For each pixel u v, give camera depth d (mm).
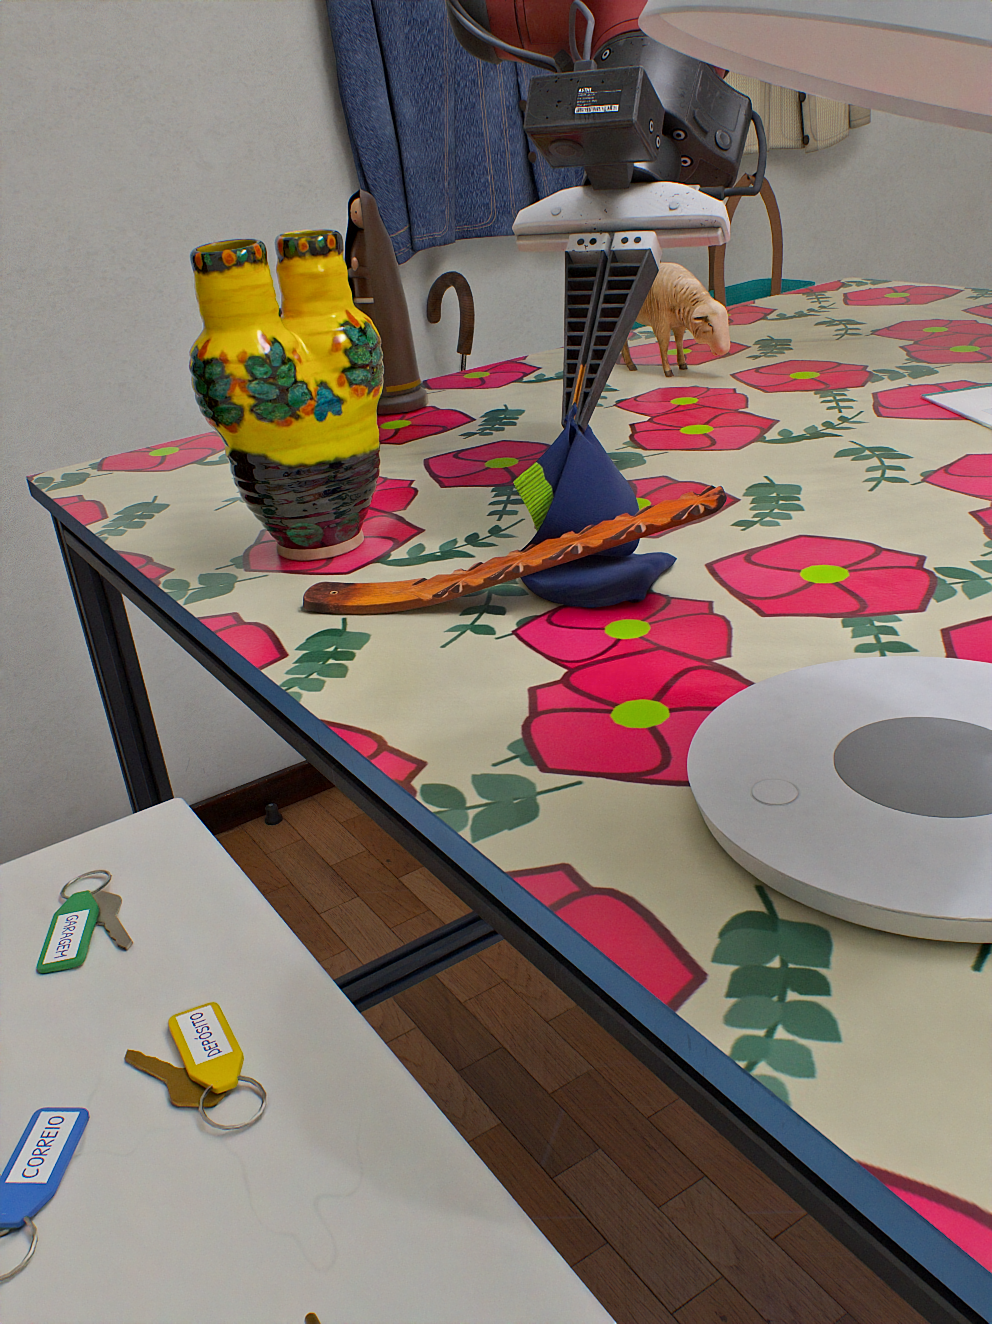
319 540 775
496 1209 409
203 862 615
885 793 447
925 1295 332
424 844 549
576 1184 1371
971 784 448
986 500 761
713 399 1050
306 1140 444
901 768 462
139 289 1757
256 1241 406
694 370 1155
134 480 999
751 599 659
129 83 1663
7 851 1917
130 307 1758
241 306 698
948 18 272
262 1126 452
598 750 530
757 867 423
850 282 1493
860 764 467
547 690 586
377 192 1846
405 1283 387
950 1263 302
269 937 554
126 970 543
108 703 1112
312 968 531
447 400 1144
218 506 910
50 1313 389
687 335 1304
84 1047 500
